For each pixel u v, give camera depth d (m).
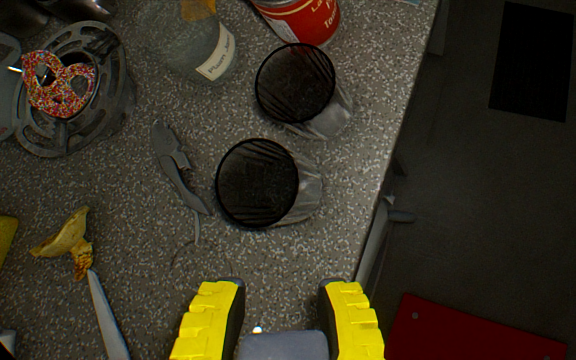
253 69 0.416
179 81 0.412
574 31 1.378
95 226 0.337
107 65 0.361
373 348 0.126
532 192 1.133
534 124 1.233
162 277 0.315
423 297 1.006
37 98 0.321
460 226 1.100
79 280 0.313
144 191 0.355
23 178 0.361
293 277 0.317
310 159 0.370
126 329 0.294
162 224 0.339
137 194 0.353
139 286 0.311
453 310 0.973
